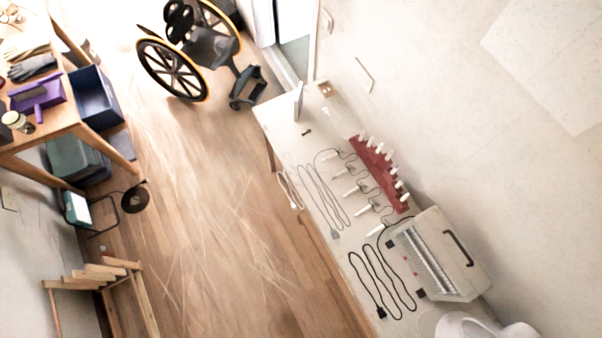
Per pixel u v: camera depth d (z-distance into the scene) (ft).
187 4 6.799
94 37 8.985
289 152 4.734
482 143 2.872
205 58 7.149
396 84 3.677
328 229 4.276
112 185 7.203
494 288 3.723
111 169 7.341
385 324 3.822
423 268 3.861
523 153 2.522
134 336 5.992
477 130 2.856
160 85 7.891
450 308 3.911
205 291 6.340
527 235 2.875
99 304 6.135
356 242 4.214
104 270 5.600
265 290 6.373
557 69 2.002
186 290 6.340
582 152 2.100
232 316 6.168
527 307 3.330
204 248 6.681
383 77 3.858
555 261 2.716
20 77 5.276
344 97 5.160
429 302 3.933
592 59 1.807
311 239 6.170
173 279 6.418
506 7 2.118
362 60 4.127
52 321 4.869
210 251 6.659
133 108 8.052
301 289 6.395
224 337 6.019
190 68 6.690
